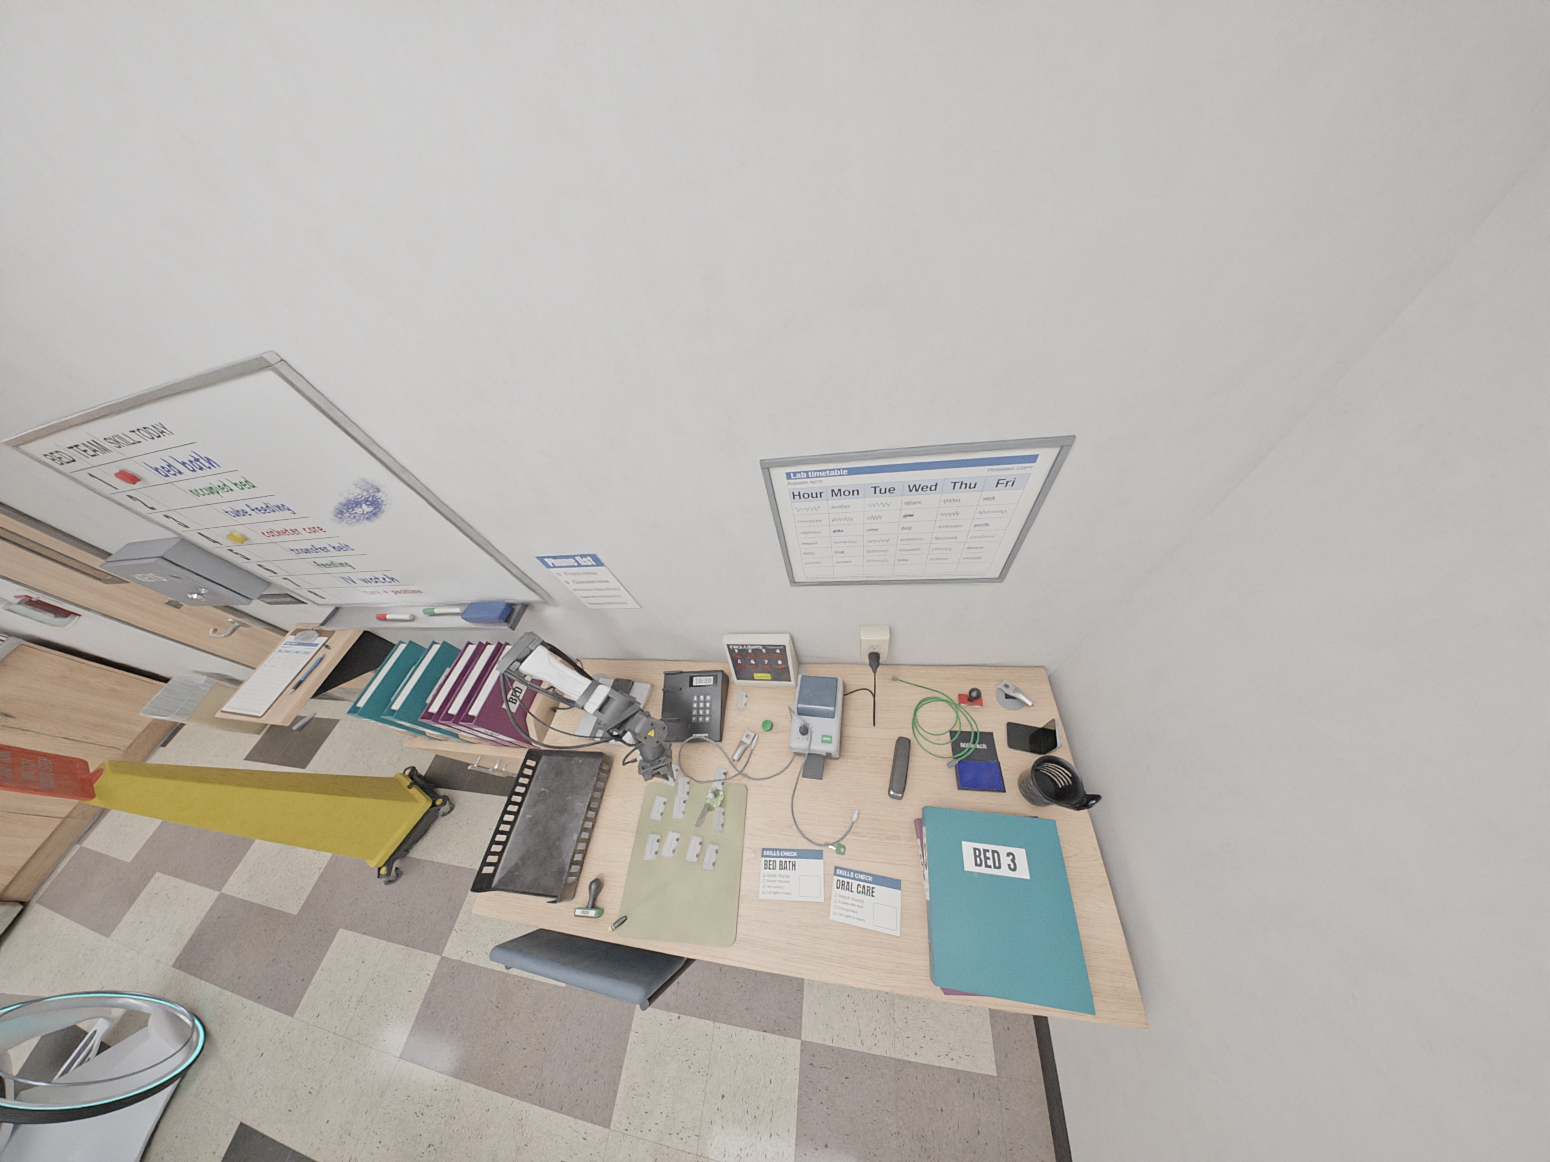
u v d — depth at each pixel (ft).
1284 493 1.523
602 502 2.239
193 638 5.251
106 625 5.334
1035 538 2.140
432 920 5.113
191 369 1.710
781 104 0.948
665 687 3.674
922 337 1.372
